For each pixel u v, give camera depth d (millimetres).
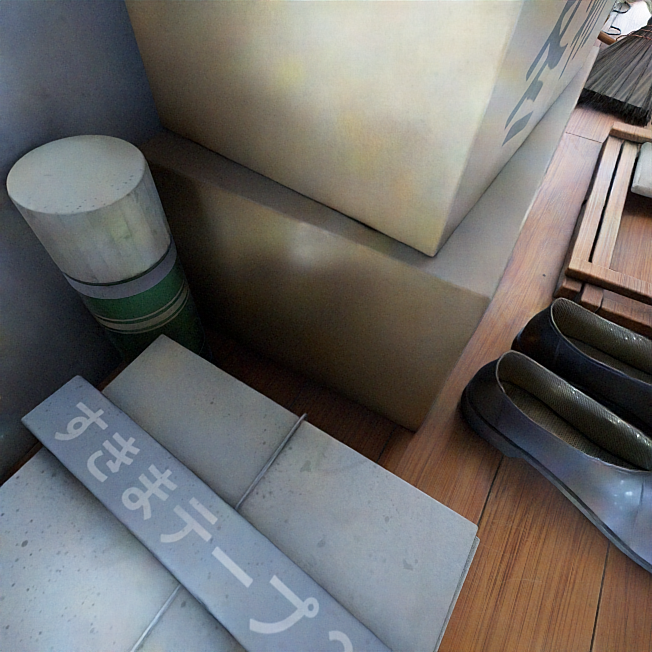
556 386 413
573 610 358
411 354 341
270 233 319
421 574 255
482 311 271
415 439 437
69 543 258
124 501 257
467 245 285
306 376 468
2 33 257
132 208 268
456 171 226
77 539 260
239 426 303
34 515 267
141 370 326
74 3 283
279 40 235
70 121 313
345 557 258
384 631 239
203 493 261
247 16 237
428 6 183
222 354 487
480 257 279
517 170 335
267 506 273
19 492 274
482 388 406
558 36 254
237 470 286
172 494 260
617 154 694
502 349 503
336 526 268
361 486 282
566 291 533
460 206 263
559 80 348
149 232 288
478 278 269
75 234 259
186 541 245
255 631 223
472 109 201
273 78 255
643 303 551
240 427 303
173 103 324
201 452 292
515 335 516
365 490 281
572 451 371
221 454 291
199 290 445
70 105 308
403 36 197
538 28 204
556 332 425
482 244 286
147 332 348
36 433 279
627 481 358
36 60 278
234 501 274
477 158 235
